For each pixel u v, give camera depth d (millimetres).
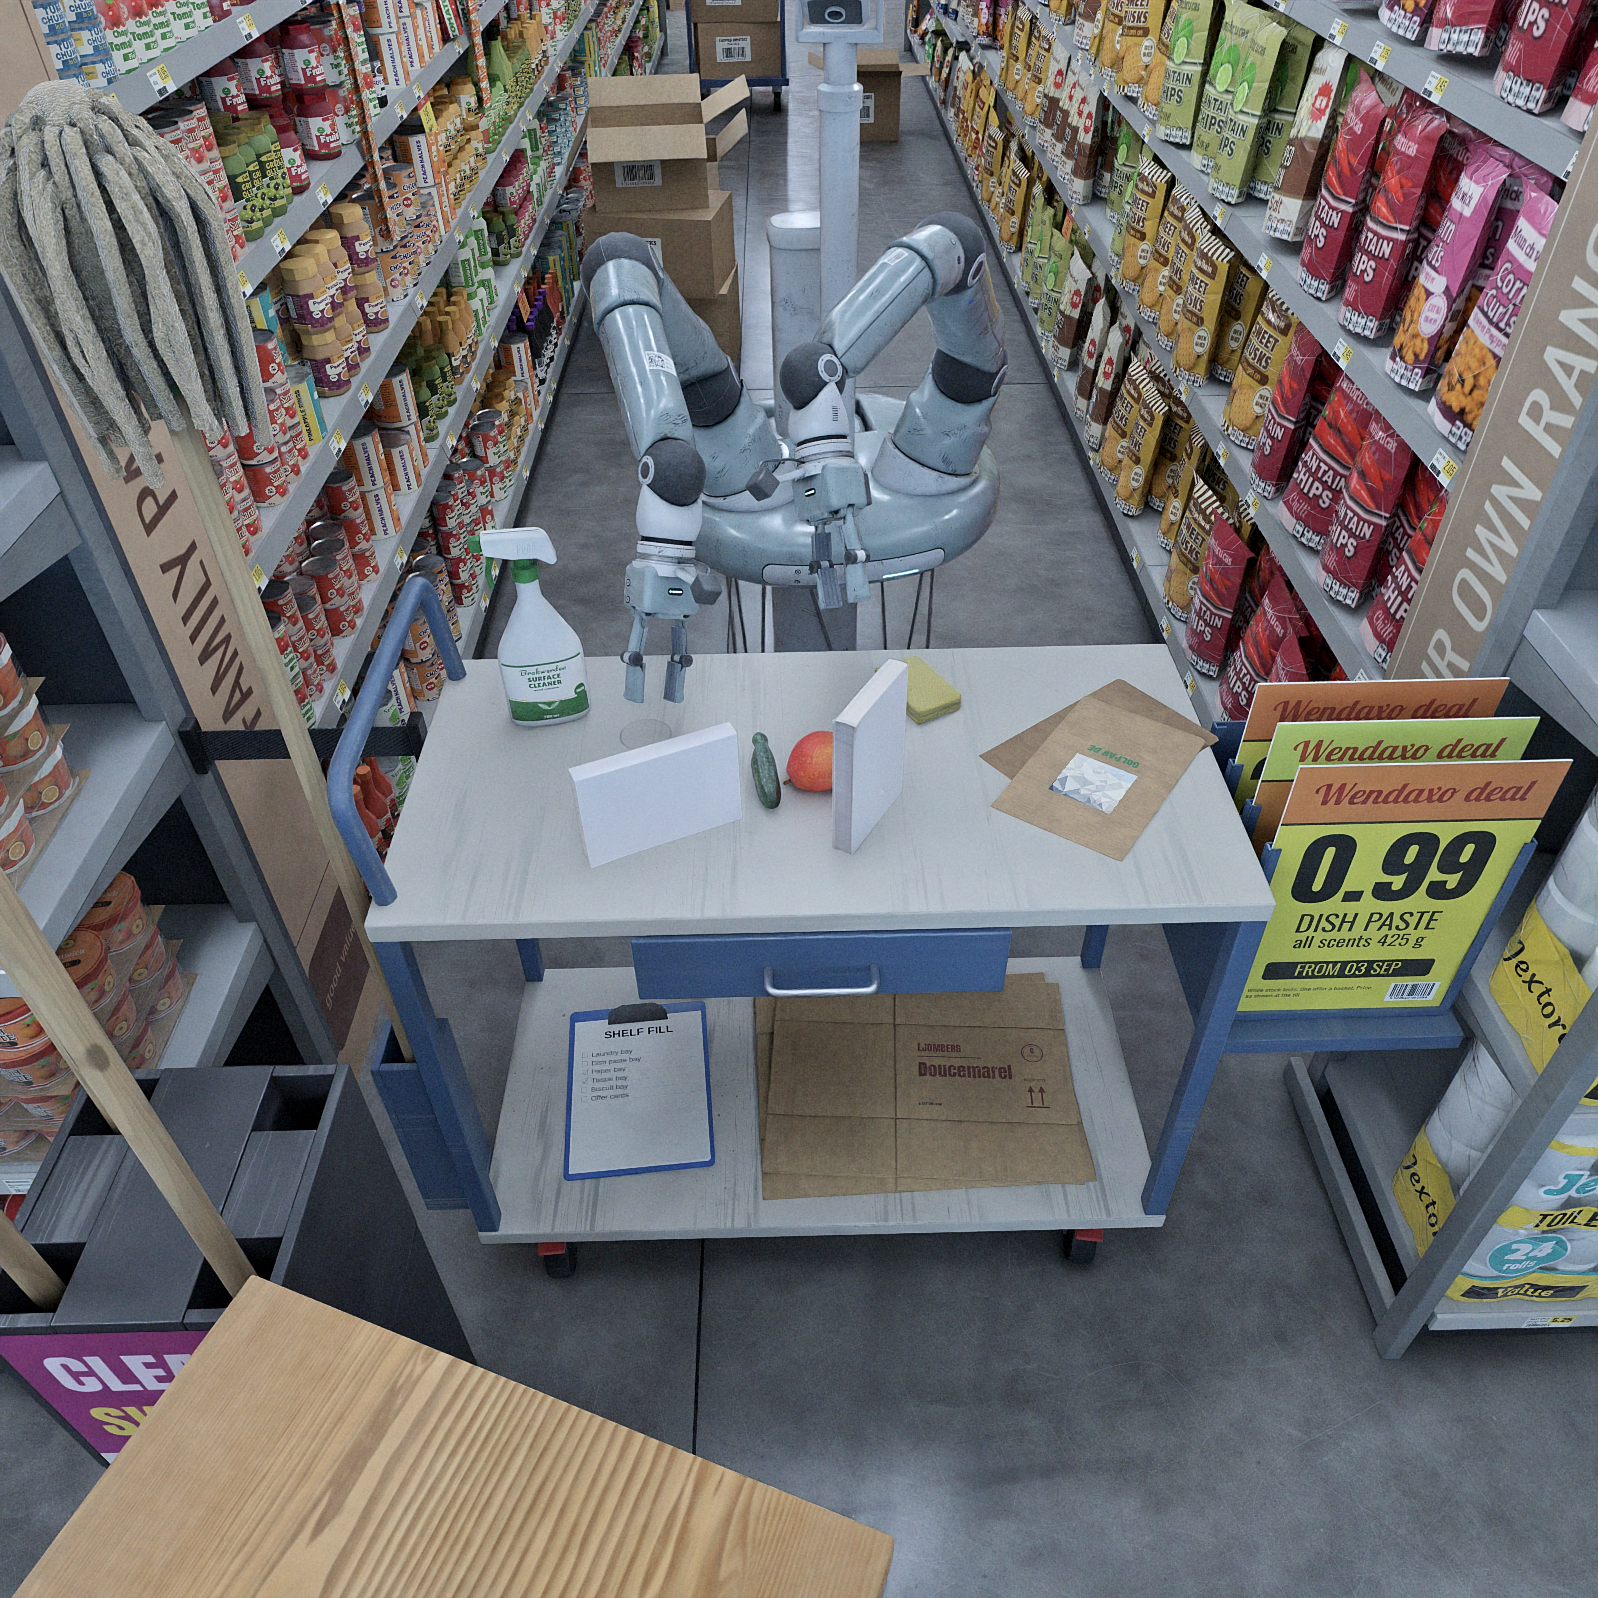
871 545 1783
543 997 2101
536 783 1510
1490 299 1706
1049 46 4574
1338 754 1416
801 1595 748
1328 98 2270
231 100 2181
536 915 1344
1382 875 1443
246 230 2067
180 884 1783
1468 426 1767
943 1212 1791
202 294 956
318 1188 1116
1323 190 2194
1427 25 2005
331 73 2460
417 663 2752
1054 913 1345
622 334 1326
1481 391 1733
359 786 2305
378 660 1412
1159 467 3351
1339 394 2245
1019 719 1590
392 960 1379
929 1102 1913
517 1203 1811
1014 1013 2041
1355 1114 1974
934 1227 1787
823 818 1455
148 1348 1039
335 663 2259
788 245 1815
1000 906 1344
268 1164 1119
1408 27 2006
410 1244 1373
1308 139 2320
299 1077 1196
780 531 1784
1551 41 1624
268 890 1817
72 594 1458
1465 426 1772
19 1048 1357
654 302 1350
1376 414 2106
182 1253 1055
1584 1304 1736
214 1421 829
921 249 1368
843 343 1312
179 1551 771
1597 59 1536
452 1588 753
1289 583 2688
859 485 1322
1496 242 1831
